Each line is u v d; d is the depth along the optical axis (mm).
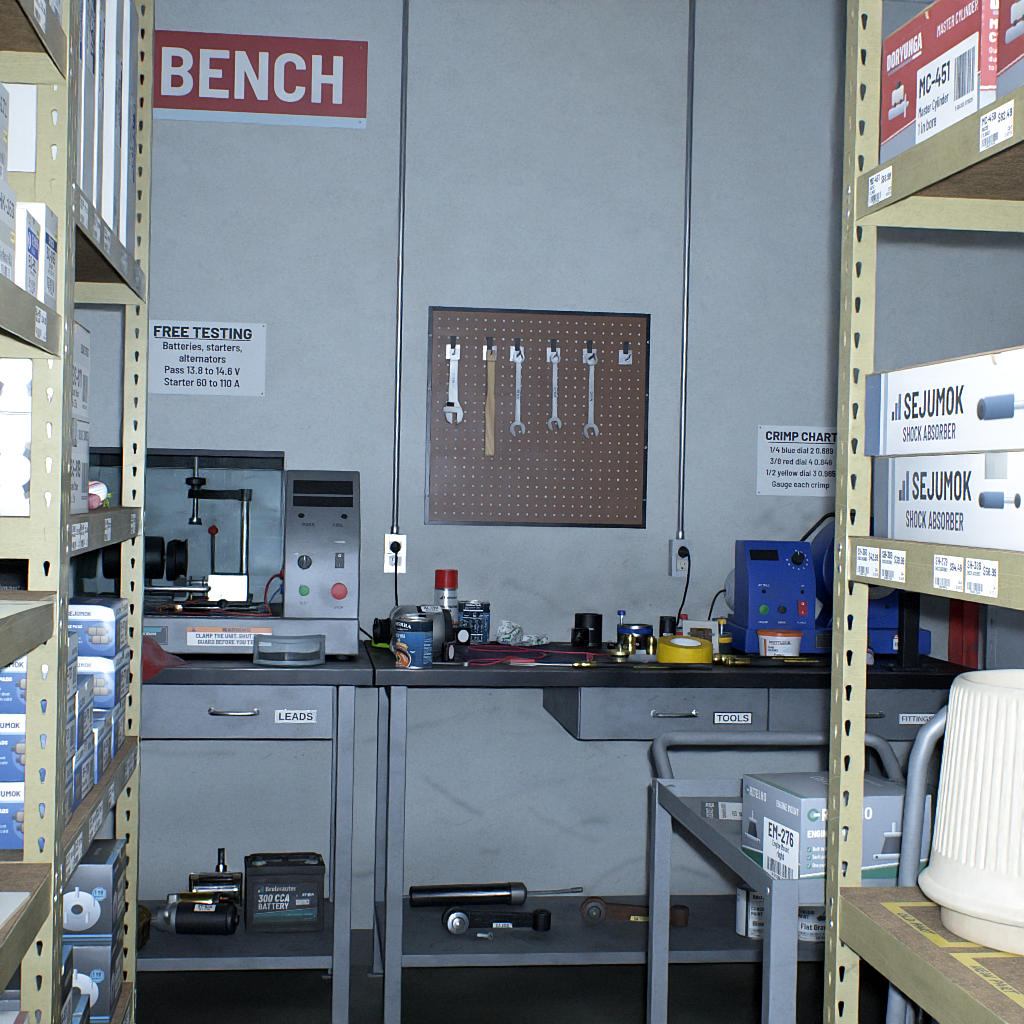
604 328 4544
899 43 1644
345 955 3830
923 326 4684
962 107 1486
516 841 4558
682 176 4591
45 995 1803
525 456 4522
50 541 1797
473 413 4502
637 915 4227
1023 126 1322
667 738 2797
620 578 4585
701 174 4598
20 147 1861
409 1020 4051
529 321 4518
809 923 4098
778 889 2005
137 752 2676
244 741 4462
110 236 2178
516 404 4473
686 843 4619
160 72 4403
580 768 4578
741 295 4617
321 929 4108
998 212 1777
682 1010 4175
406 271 4499
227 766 4457
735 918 4321
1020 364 1352
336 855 3825
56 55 1689
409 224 4498
